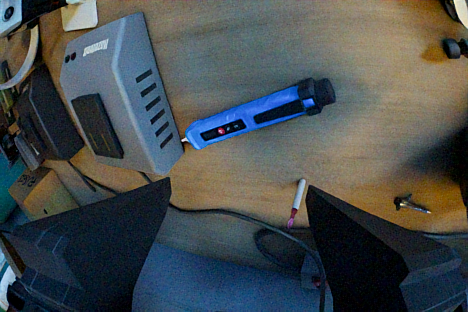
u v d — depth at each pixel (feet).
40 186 1.587
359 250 0.249
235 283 1.323
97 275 0.214
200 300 1.270
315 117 0.673
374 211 0.799
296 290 1.205
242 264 1.390
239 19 0.571
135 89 0.657
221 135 0.734
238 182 0.950
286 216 0.977
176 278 1.418
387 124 0.598
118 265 0.257
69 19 0.702
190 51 0.676
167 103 0.800
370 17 0.451
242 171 0.905
